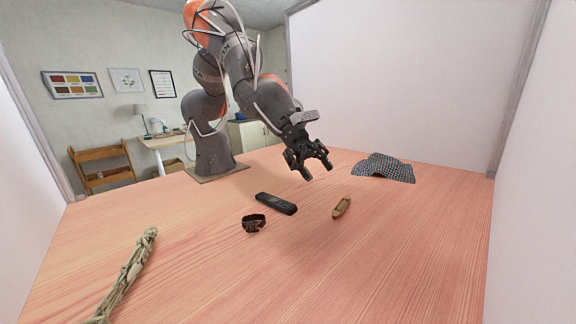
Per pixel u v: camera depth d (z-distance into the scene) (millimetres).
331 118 1373
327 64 1283
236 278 433
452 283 391
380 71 1056
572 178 157
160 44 2491
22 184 551
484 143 829
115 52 2219
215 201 767
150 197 835
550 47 404
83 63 2066
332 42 1216
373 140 1188
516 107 719
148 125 2567
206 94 940
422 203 665
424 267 429
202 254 507
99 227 650
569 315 115
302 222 607
